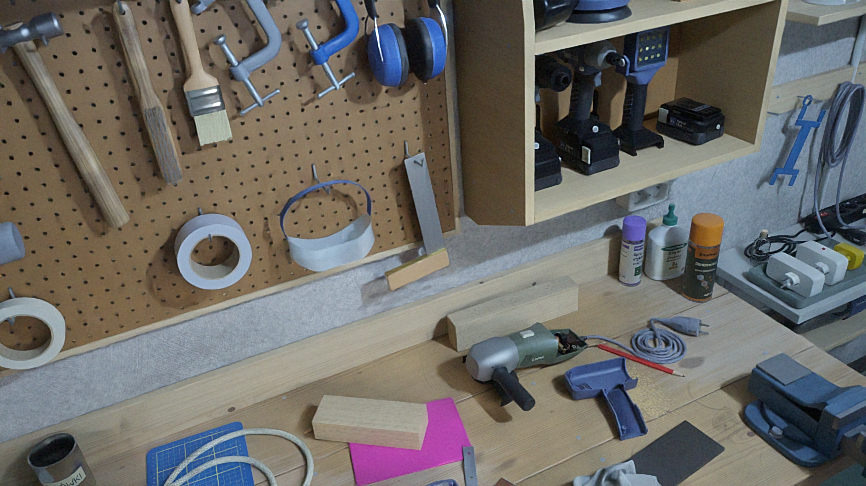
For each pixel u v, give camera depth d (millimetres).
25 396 1143
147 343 1196
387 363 1398
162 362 1225
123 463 1224
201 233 1046
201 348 1247
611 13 1056
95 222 1039
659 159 1279
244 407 1322
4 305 995
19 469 1172
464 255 1420
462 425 1228
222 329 1248
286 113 1117
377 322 1368
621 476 1033
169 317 1164
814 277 1557
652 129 1406
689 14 1087
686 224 1685
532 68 1005
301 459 1196
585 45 1161
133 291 1115
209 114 1000
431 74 1081
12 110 925
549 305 1454
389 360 1405
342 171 1186
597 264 1575
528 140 1061
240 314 1250
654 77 1409
